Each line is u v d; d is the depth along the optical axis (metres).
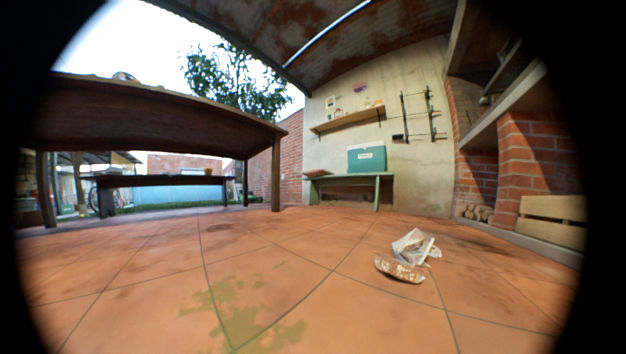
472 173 0.539
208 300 0.124
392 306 0.118
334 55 0.991
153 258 0.181
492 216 0.301
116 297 0.064
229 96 1.930
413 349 0.059
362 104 1.237
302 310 0.129
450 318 0.071
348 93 1.318
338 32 0.656
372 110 1.062
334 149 1.683
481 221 0.397
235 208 1.295
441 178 0.824
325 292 0.161
